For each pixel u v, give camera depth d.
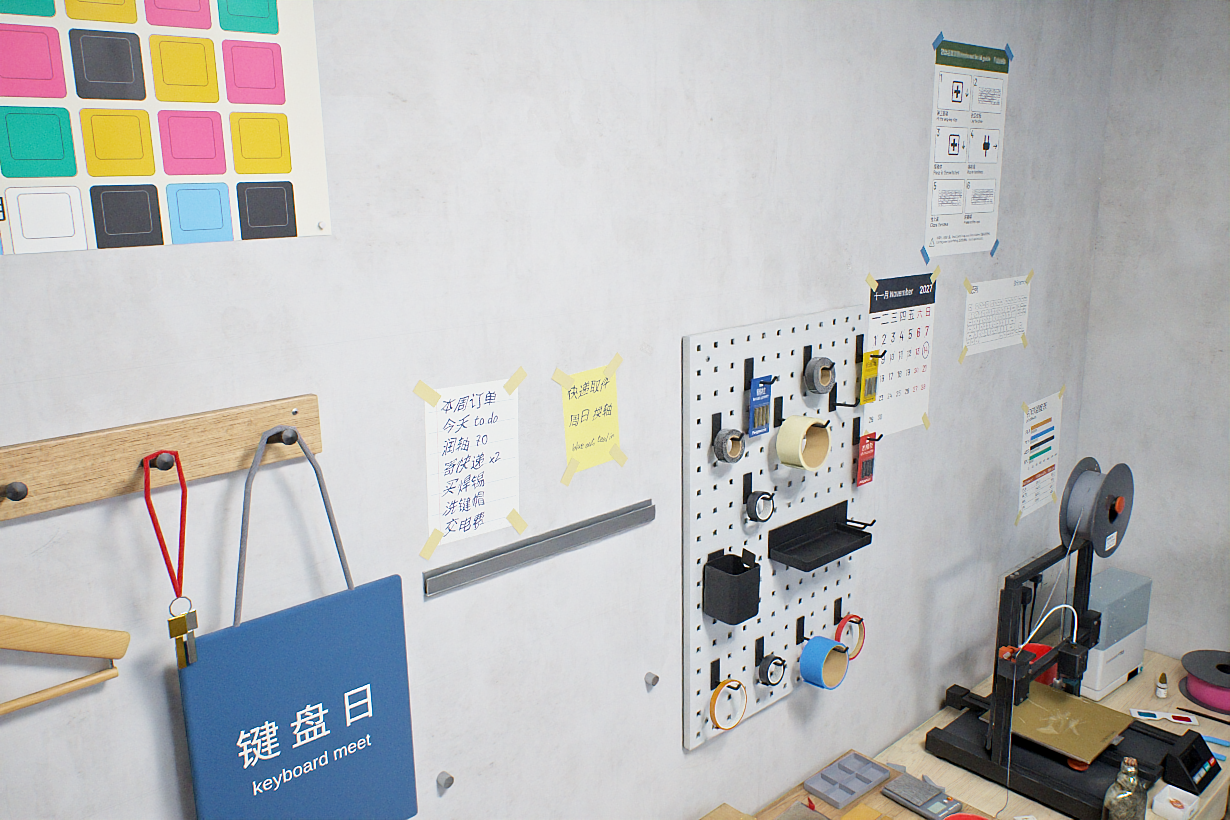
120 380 1.027
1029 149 2.269
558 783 1.555
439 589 1.328
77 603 1.033
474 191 1.282
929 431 2.162
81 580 1.032
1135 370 2.569
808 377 1.748
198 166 1.045
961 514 2.321
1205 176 2.379
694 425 1.608
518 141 1.316
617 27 1.399
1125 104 2.481
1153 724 2.297
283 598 1.189
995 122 2.145
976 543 2.396
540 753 1.518
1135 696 2.418
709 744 1.802
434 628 1.347
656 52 1.456
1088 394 2.667
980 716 2.164
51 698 1.008
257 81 1.073
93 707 1.060
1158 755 2.098
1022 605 2.534
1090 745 2.050
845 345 1.860
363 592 1.196
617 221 1.456
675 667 1.704
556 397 1.429
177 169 1.032
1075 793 1.967
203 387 1.086
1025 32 2.174
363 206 1.180
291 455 1.150
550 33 1.324
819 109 1.733
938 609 2.317
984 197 2.163
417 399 1.272
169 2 1.002
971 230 2.148
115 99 0.982
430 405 1.286
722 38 1.544
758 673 1.835
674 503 1.636
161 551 1.017
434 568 1.328
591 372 1.467
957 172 2.072
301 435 1.155
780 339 1.725
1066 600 2.241
